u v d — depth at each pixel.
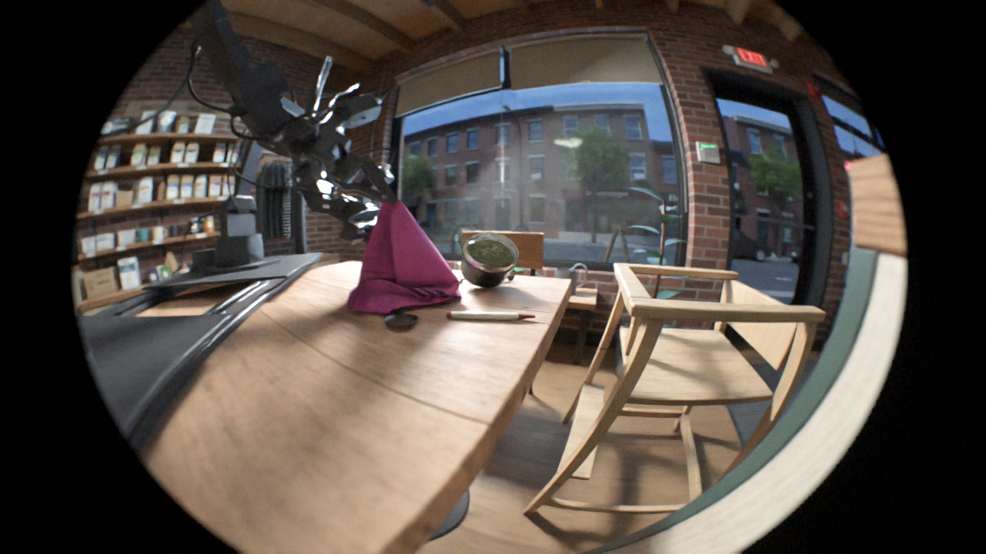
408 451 0.080
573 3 0.891
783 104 0.556
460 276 0.478
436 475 0.067
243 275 0.293
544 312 0.276
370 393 0.122
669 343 0.458
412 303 0.278
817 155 0.480
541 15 1.042
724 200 0.945
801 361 0.141
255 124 0.160
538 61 1.255
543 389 1.030
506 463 0.586
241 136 0.148
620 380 0.292
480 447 0.091
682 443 0.514
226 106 0.873
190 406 0.050
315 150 0.179
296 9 0.560
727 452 0.368
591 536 0.237
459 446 0.087
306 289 0.350
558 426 0.764
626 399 0.275
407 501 0.051
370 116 0.259
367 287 0.289
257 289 0.240
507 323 0.245
